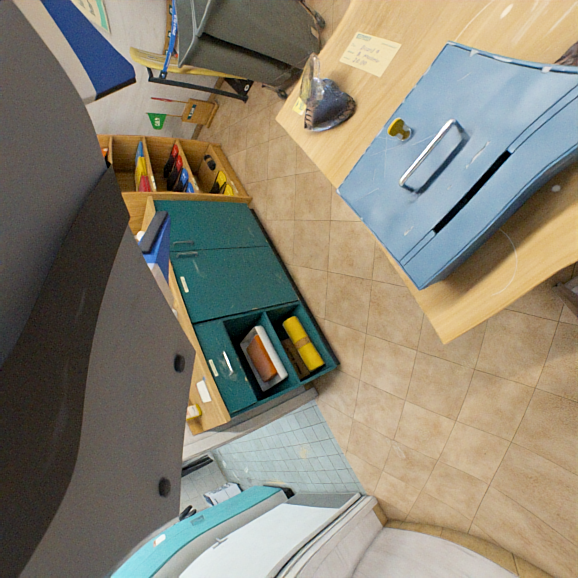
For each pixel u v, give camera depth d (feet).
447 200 0.879
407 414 4.617
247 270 5.619
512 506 3.139
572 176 0.720
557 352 2.616
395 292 4.584
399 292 4.526
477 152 0.747
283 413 5.699
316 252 5.849
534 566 3.119
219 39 3.664
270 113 6.286
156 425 0.211
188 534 5.947
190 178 6.518
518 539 3.172
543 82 0.577
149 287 0.213
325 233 5.585
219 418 3.801
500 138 0.670
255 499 7.667
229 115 7.740
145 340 0.205
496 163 0.893
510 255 0.944
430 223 0.948
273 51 4.008
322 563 3.866
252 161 7.111
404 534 4.307
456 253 0.889
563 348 2.564
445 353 3.993
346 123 1.467
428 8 0.953
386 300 4.741
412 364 4.476
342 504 5.396
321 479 6.791
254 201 7.271
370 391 5.234
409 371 4.532
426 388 4.295
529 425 2.898
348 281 5.322
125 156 6.693
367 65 1.247
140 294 0.197
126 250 0.172
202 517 6.817
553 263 0.799
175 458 0.244
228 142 7.935
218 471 13.415
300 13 3.886
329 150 1.601
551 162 0.584
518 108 0.615
